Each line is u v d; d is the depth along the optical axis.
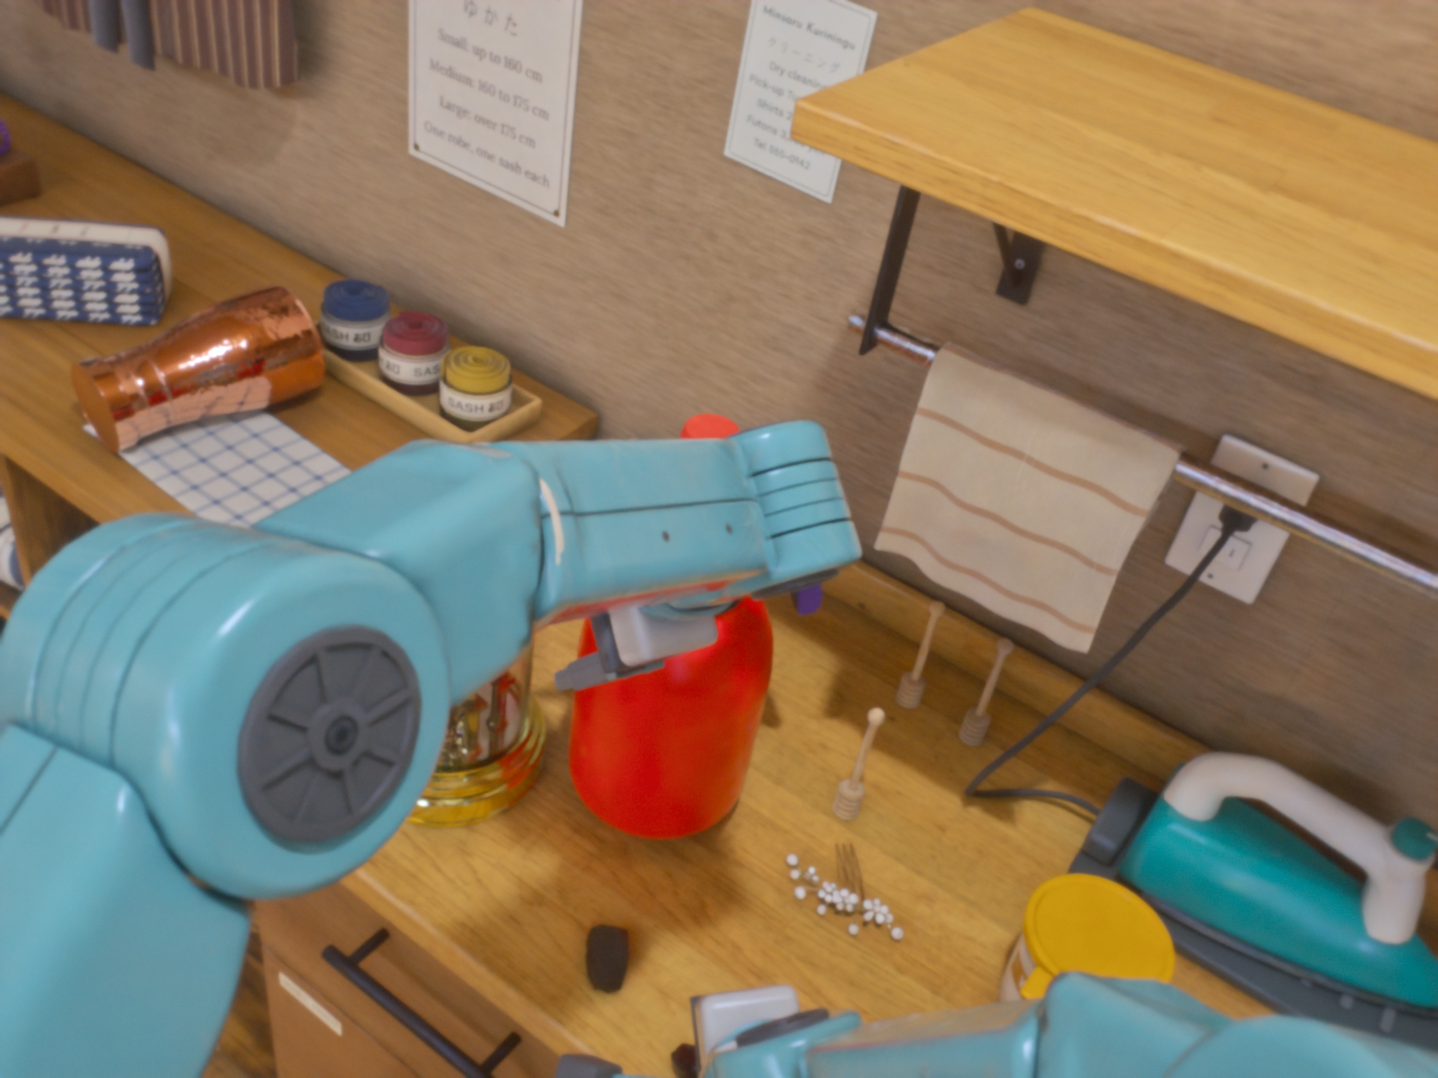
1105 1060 0.345
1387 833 0.866
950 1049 0.403
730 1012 0.638
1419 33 0.754
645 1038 0.822
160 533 0.355
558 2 1.098
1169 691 1.053
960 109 0.689
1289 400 0.893
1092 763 1.072
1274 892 0.902
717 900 0.911
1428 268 0.612
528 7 1.118
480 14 1.153
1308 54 0.792
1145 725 1.053
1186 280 0.592
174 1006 0.321
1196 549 0.975
